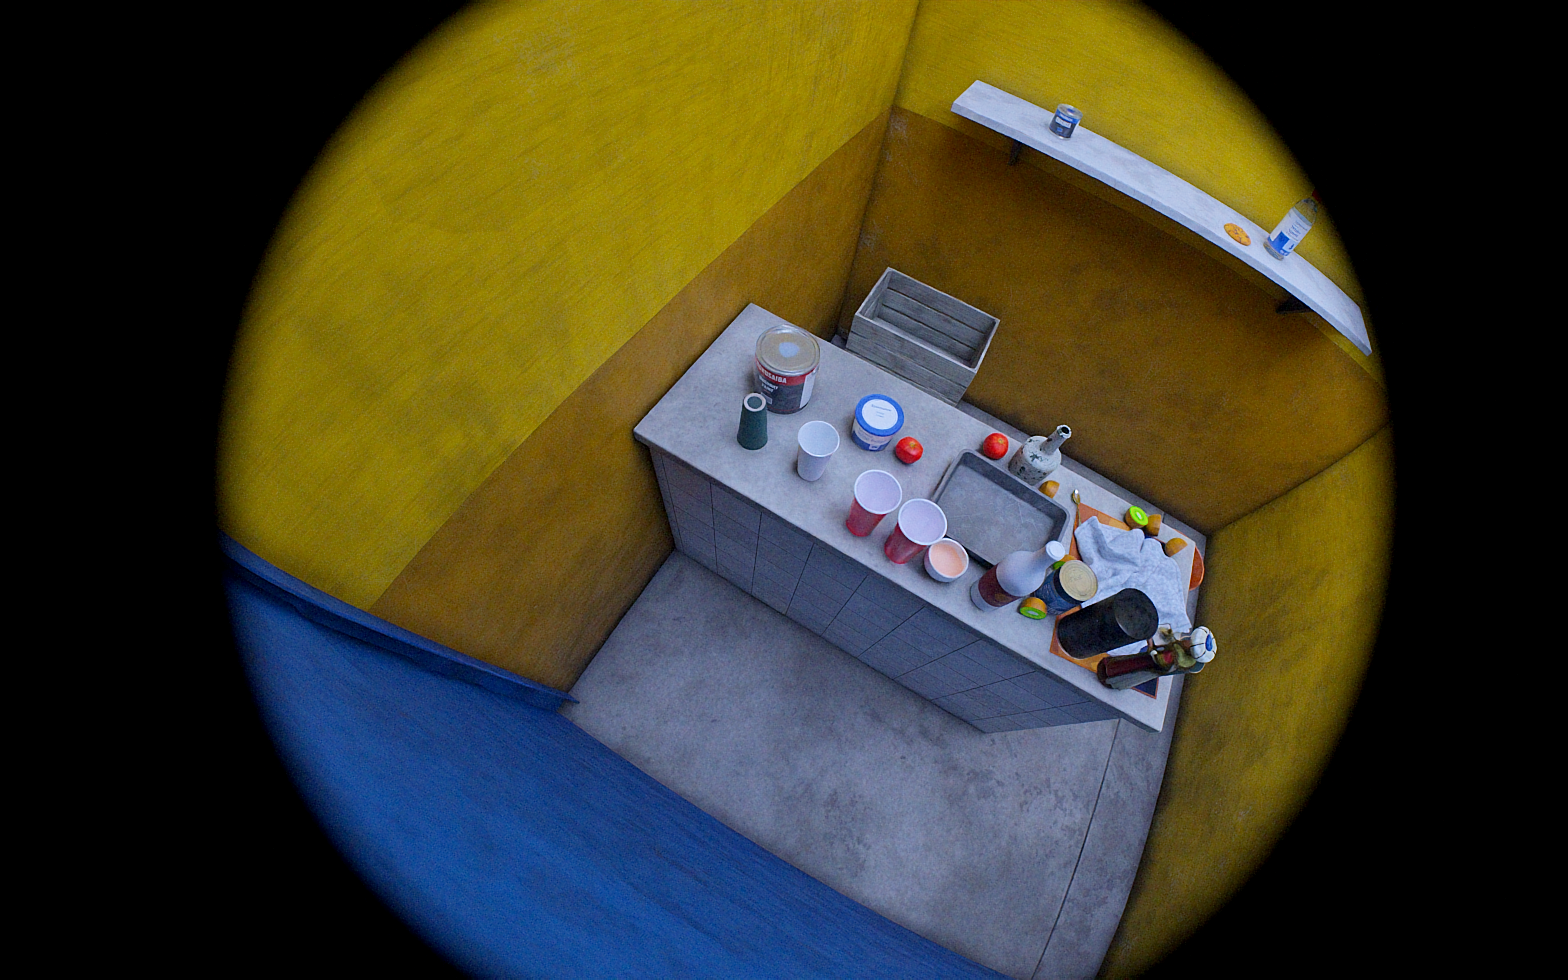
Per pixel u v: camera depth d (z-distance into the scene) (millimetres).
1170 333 1716
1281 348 1523
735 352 1333
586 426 1023
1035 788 1722
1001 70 1371
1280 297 1411
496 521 905
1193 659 864
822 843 1572
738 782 1626
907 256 2043
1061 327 1934
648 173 798
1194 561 1986
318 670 442
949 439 1293
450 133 478
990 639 1082
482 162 533
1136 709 1034
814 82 1094
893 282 2089
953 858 1591
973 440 1302
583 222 732
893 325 2263
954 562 1111
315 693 389
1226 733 1600
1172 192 1280
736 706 1734
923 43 1413
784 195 1278
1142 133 1306
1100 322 1833
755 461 1192
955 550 1106
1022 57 1315
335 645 582
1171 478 2186
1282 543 1793
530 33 484
